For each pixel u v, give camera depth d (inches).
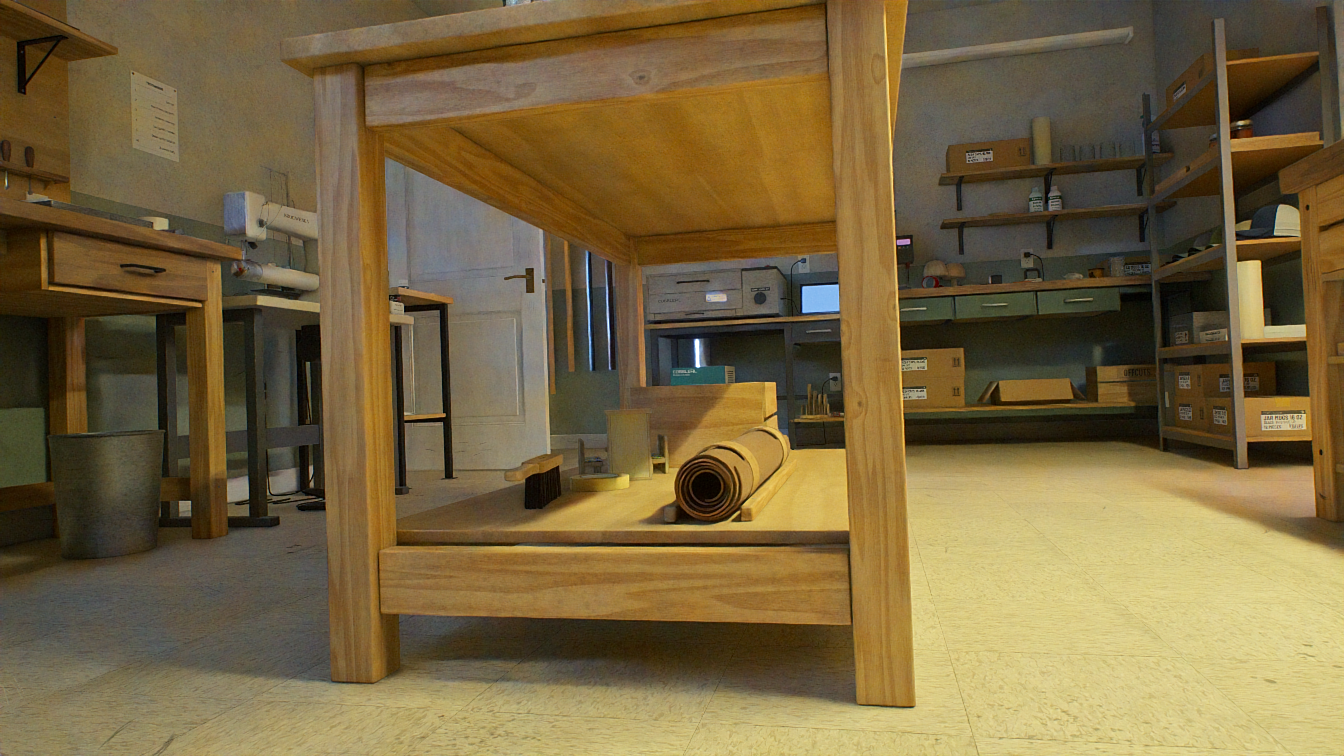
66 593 72.77
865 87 40.95
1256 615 52.97
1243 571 64.52
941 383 195.18
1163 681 42.33
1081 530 83.95
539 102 45.35
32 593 73.30
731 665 47.28
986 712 39.27
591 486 64.83
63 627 61.29
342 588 46.88
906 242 201.12
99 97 115.50
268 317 121.37
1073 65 207.03
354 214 47.02
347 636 46.77
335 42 46.08
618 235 98.76
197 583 74.83
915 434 213.53
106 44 106.77
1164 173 200.30
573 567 44.58
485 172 64.36
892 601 40.36
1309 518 85.74
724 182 78.38
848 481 40.91
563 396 235.09
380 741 38.61
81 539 89.03
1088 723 37.60
